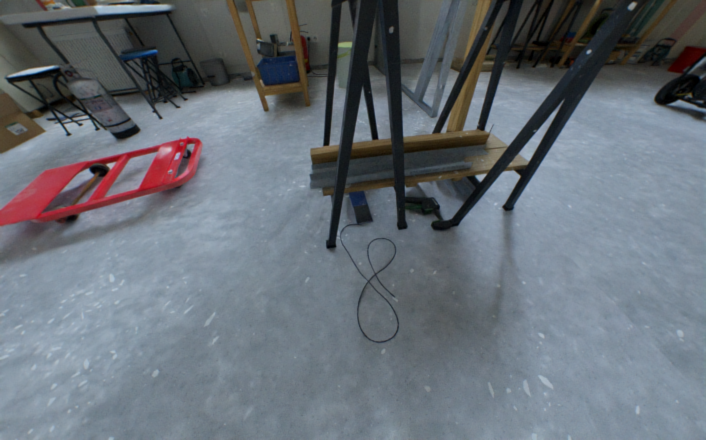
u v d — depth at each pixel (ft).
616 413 1.381
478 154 2.455
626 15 1.061
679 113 5.087
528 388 1.512
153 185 2.928
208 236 2.629
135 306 2.019
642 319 1.795
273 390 1.563
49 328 1.869
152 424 1.416
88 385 1.569
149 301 2.055
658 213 2.683
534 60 9.507
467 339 1.770
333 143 4.132
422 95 5.279
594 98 5.857
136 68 6.949
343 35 7.734
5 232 2.764
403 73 7.753
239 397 1.532
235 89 7.061
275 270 2.287
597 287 2.023
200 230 2.701
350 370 1.649
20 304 2.033
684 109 5.282
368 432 1.388
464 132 2.640
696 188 3.020
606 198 2.913
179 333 1.847
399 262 2.319
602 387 1.486
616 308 1.874
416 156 2.427
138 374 1.626
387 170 2.262
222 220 2.814
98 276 2.256
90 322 1.910
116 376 1.614
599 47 1.178
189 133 4.763
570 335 1.743
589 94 6.105
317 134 4.420
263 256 2.412
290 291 2.121
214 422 1.430
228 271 2.285
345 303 2.028
